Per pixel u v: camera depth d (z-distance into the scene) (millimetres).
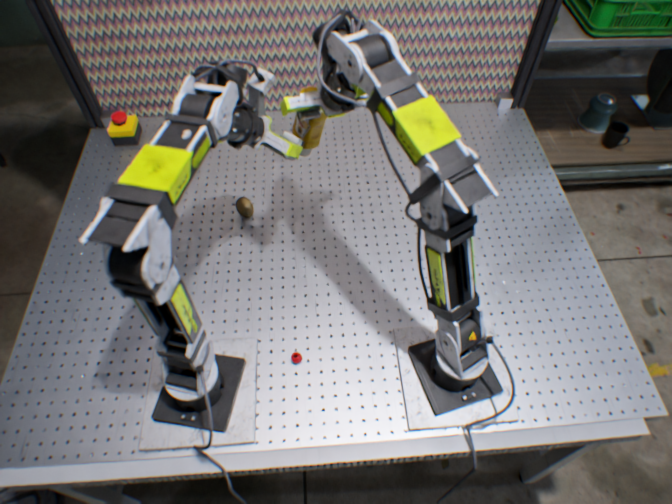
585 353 972
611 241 2095
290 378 938
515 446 866
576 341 988
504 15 1240
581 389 927
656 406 907
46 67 2865
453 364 839
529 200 1222
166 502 1473
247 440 857
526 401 913
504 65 1363
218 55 1270
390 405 907
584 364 958
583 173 2071
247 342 971
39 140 2470
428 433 877
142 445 850
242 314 1022
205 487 1500
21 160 2380
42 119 2572
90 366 949
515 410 891
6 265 1999
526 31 1282
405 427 883
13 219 2150
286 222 1174
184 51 1252
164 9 1159
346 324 1009
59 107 2634
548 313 1027
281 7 1179
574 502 1478
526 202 1218
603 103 2114
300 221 1176
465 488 1503
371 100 670
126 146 1335
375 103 665
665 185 2302
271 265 1097
